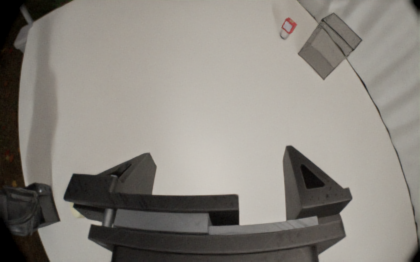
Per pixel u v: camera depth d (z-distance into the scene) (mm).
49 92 457
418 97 428
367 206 491
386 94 564
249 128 512
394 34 432
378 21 467
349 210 479
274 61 598
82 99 469
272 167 488
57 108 448
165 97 506
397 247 453
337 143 541
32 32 516
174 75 530
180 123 490
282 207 459
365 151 551
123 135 459
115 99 484
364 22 530
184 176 452
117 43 541
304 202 97
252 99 541
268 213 450
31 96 442
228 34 607
